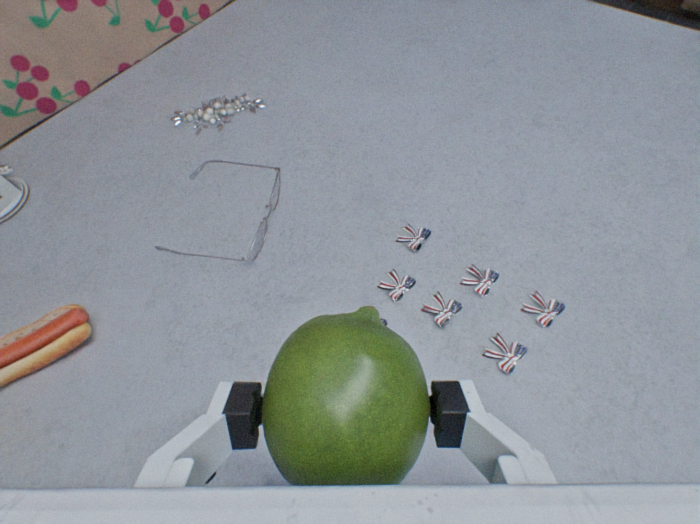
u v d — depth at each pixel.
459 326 0.386
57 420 0.375
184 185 0.512
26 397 0.389
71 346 0.389
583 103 0.521
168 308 0.424
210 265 0.447
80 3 0.564
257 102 0.577
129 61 0.654
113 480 0.345
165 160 0.539
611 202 0.441
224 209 0.486
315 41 0.647
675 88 0.520
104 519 0.087
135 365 0.396
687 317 0.370
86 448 0.360
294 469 0.124
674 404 0.335
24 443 0.367
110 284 0.446
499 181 0.470
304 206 0.477
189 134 0.561
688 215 0.424
